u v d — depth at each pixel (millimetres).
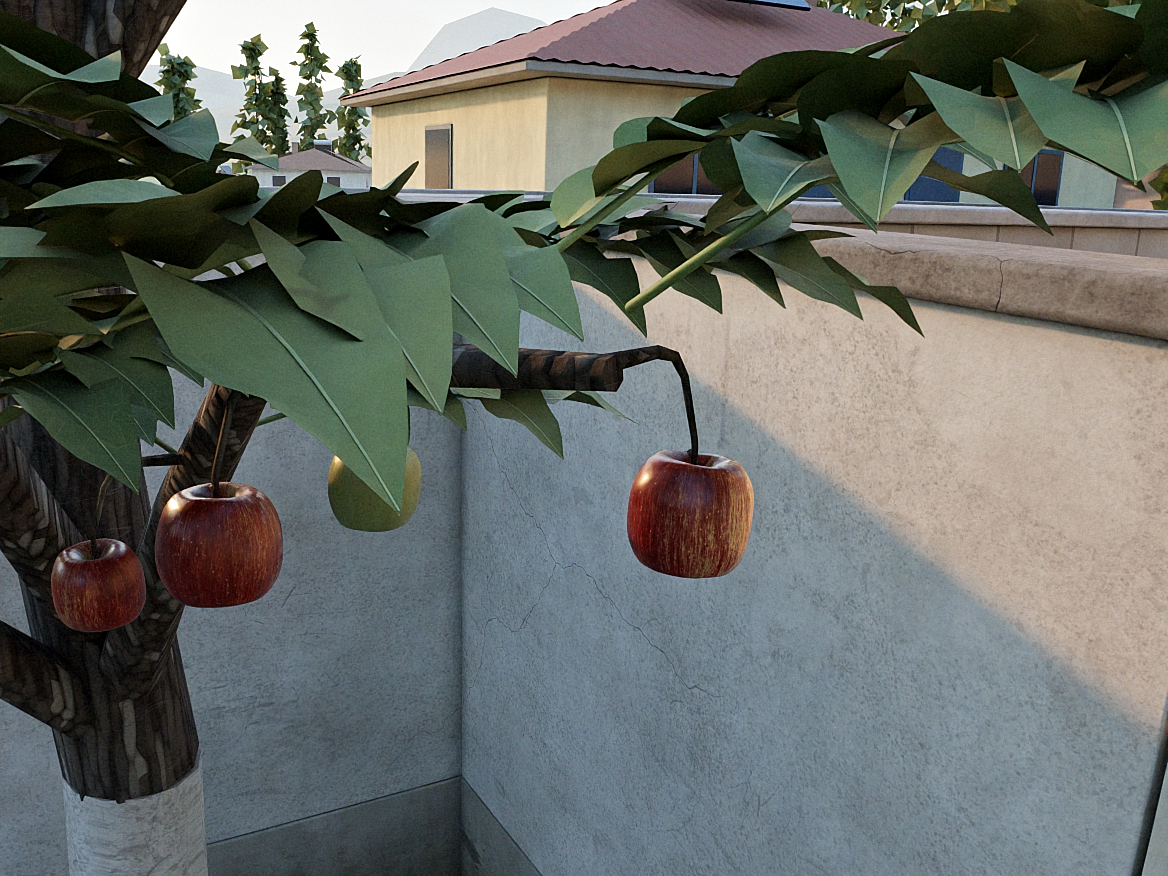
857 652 1163
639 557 506
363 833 2217
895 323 1064
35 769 1829
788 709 1281
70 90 348
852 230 1327
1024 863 986
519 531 1912
